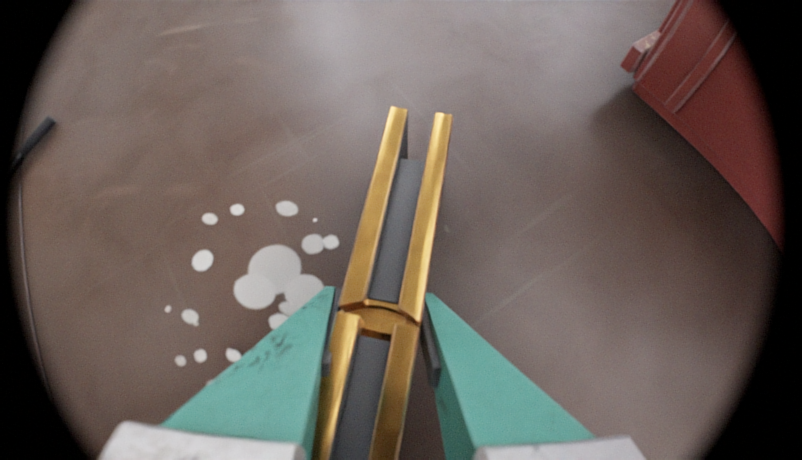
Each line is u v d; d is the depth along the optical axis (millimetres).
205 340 117
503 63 167
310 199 139
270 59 174
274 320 118
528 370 110
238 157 149
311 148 149
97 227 137
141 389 110
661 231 128
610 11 186
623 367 108
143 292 124
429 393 108
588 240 128
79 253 132
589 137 147
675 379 105
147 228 136
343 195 139
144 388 110
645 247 126
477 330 116
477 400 61
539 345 113
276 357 67
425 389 109
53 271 129
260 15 191
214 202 140
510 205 135
